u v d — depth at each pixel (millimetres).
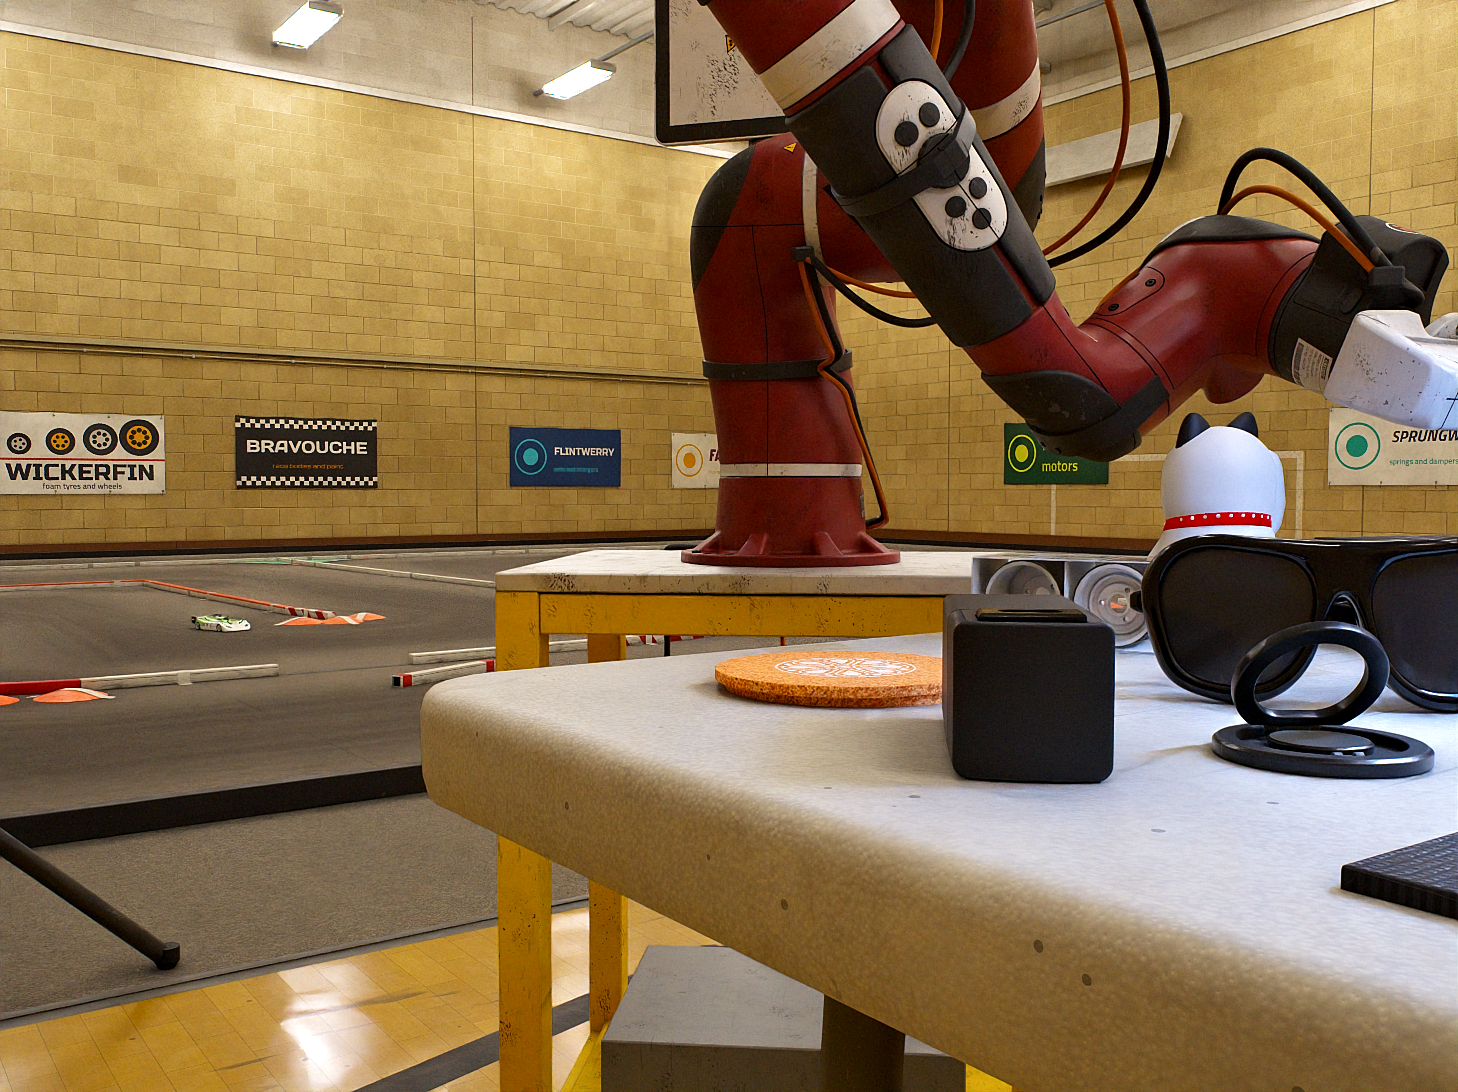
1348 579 454
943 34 925
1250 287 829
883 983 292
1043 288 815
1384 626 454
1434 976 208
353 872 2785
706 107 1246
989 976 266
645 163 19656
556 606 1097
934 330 19548
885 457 20501
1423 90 13652
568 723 431
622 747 394
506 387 18489
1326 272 796
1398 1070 198
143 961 2263
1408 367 684
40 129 15001
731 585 1080
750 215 1124
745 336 1188
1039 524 18015
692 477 20352
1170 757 377
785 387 1197
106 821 3062
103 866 2830
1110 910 245
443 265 17875
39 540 15163
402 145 17475
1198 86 15806
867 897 295
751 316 1179
